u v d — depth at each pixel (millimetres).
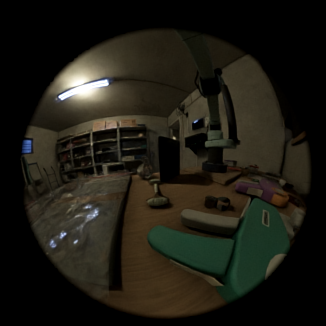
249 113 365
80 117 978
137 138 2130
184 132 1714
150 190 227
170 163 315
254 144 444
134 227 94
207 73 60
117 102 1147
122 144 2130
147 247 64
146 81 723
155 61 326
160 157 262
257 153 432
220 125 291
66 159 1083
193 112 1240
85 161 1515
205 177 317
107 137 1853
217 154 337
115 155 2115
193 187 235
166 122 2492
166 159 289
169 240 53
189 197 180
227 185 220
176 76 641
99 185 230
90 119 1335
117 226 84
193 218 83
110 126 1540
